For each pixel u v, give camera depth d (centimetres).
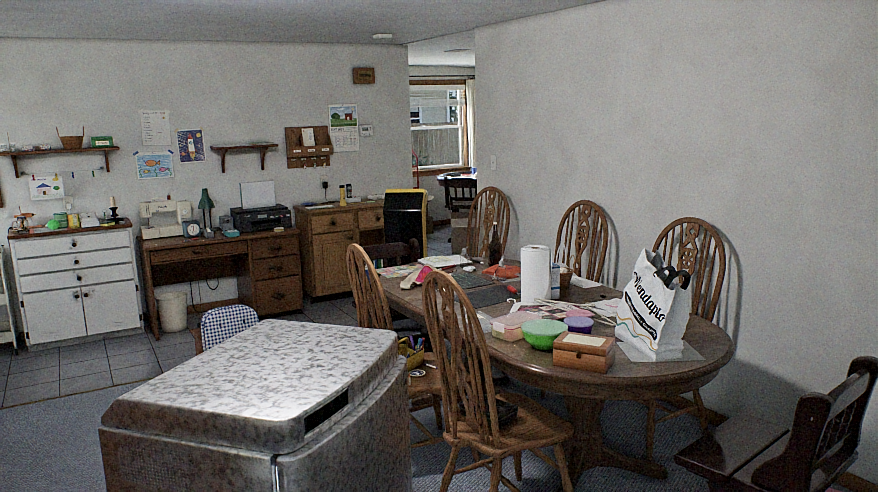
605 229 404.0
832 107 288.0
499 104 503.9
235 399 181.2
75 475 331.8
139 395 185.4
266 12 404.9
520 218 498.8
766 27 309.7
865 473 295.6
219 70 567.6
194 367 204.5
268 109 592.8
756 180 324.1
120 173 544.9
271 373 198.3
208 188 579.9
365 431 194.9
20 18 400.8
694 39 344.9
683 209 365.0
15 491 319.2
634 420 372.1
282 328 238.4
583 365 249.0
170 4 364.1
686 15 347.3
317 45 603.8
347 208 600.3
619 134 399.7
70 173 527.9
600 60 405.7
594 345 248.2
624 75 390.2
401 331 528.8
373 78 629.3
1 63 494.4
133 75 537.2
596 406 300.4
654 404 330.7
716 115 339.2
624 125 395.2
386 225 509.7
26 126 508.6
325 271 601.4
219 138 577.1
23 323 495.0
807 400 205.6
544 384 258.5
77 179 530.9
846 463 235.2
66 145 508.6
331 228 596.8
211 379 195.1
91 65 522.1
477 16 452.1
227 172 585.2
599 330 292.3
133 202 553.3
